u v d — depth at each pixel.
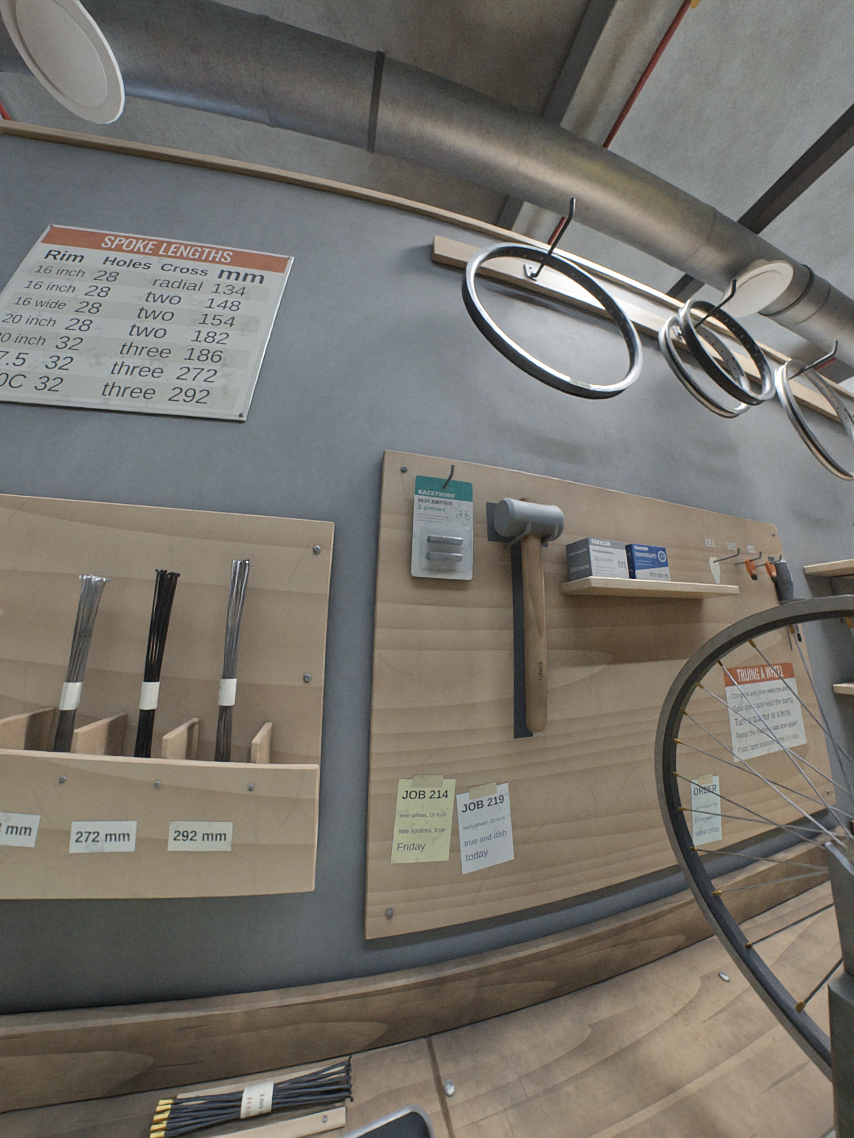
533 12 1.033
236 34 0.758
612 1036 0.285
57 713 0.304
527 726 0.392
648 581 0.447
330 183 0.646
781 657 0.578
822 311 1.429
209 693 0.349
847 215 1.528
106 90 0.779
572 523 0.524
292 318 0.528
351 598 0.431
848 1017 0.146
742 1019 0.288
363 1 1.024
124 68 0.785
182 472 0.420
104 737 0.282
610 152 1.045
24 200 0.472
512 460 0.547
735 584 0.593
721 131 1.302
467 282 0.534
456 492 0.465
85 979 0.256
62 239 0.464
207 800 0.255
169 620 0.358
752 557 0.630
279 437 0.465
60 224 0.476
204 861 0.241
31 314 0.418
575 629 0.476
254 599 0.388
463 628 0.438
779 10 0.948
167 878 0.231
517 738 0.415
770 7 0.945
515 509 0.433
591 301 0.726
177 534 0.385
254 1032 0.262
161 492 0.407
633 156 1.451
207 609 0.372
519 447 0.559
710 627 0.546
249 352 0.486
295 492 0.450
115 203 0.515
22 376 0.393
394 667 0.405
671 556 0.564
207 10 0.726
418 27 1.089
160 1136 0.200
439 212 0.702
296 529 0.422
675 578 0.553
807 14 0.945
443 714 0.403
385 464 0.473
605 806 0.415
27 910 0.260
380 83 0.861
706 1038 0.275
